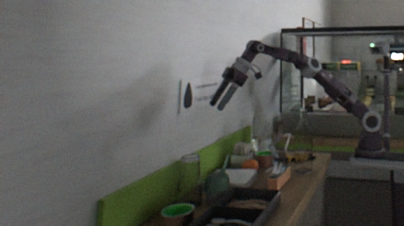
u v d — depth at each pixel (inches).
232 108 67.93
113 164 38.70
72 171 33.75
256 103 80.00
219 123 62.63
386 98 70.56
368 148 57.08
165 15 48.66
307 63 57.42
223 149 61.90
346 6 186.89
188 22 54.16
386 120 65.91
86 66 35.74
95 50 36.90
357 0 186.25
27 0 30.15
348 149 81.95
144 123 43.76
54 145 32.06
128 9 41.79
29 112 29.97
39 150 30.69
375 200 79.40
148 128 44.44
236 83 52.42
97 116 36.84
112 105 38.87
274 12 94.94
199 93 56.06
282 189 51.58
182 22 52.59
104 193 37.36
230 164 60.76
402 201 54.47
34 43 30.61
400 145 79.37
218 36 63.46
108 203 36.74
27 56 29.97
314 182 55.14
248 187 52.42
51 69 32.05
